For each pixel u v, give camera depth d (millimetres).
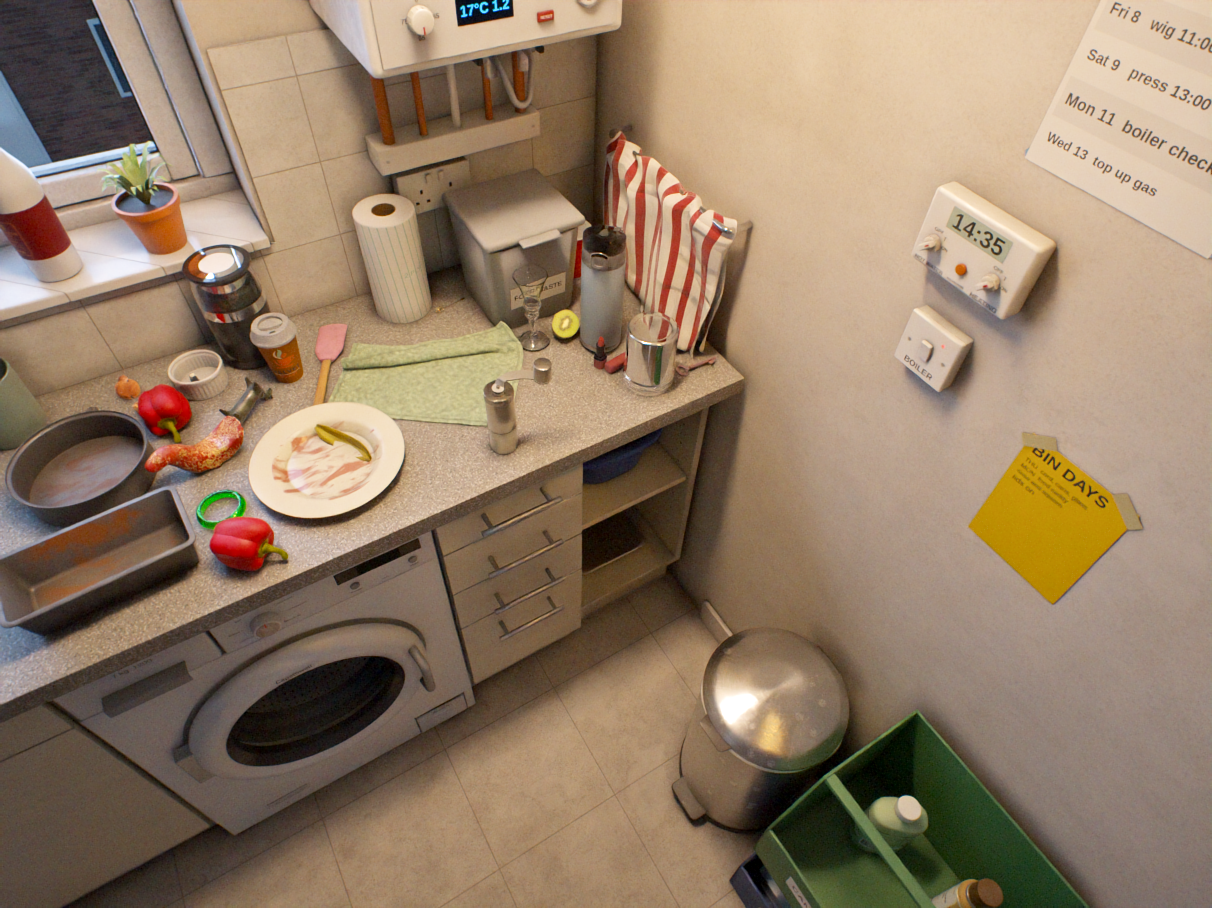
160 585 1109
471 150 1404
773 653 1518
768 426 1460
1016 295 861
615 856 1709
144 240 1290
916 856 1455
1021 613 1079
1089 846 1139
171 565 1096
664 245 1364
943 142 901
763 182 1205
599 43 1462
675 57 1277
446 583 1482
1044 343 887
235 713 1285
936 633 1260
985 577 1113
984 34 809
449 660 1673
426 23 984
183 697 1257
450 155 1388
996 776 1266
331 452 1278
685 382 1429
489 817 1753
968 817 1327
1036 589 1037
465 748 1853
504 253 1355
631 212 1436
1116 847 1092
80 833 1348
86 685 1110
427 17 980
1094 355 839
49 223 1201
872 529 1302
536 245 1382
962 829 1357
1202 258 712
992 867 1322
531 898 1649
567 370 1438
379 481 1222
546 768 1829
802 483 1434
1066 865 1200
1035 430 943
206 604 1092
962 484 1083
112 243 1333
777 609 1714
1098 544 925
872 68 947
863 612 1422
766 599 1742
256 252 1383
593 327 1418
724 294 1419
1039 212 832
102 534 1118
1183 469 802
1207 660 861
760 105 1145
